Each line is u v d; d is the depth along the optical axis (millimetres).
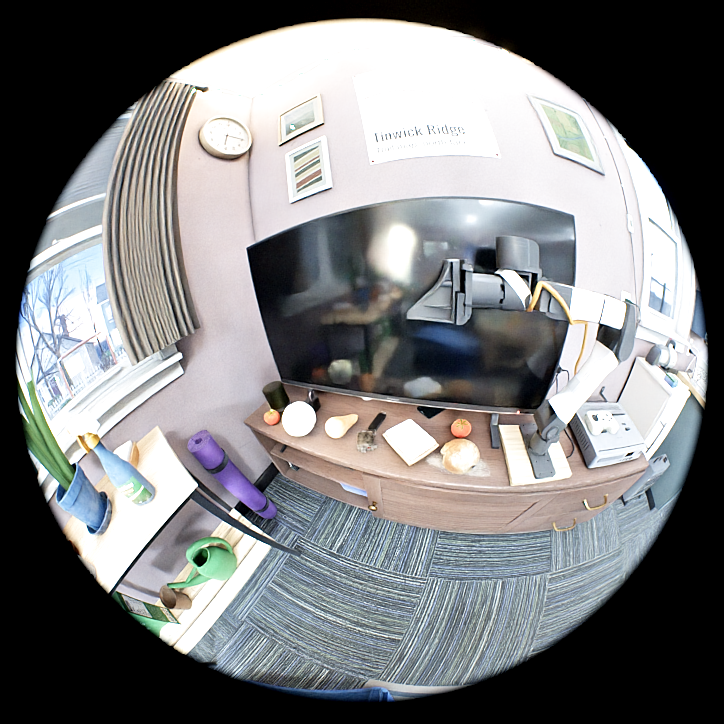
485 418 539
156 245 295
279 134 409
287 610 288
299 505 816
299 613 284
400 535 639
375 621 264
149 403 396
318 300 529
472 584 334
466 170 353
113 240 148
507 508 352
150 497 162
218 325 667
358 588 419
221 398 701
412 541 601
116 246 168
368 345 539
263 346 918
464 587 334
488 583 308
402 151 383
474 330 408
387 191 485
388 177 456
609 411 291
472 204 275
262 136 430
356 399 729
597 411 300
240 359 792
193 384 575
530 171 251
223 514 304
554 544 305
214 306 636
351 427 601
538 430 352
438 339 455
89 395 188
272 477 958
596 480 192
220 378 696
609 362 179
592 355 224
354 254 429
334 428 531
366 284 457
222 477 528
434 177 407
